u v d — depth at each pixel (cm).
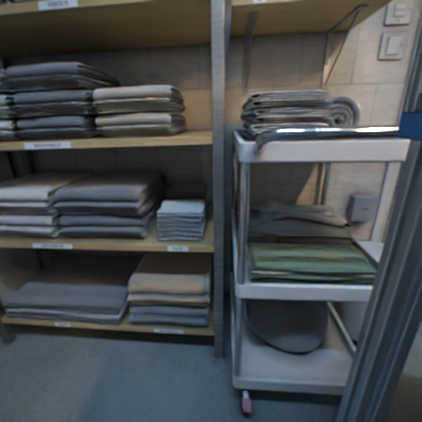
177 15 69.5
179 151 114.8
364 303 97.2
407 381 89.4
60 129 76.5
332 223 86.7
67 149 119.4
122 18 70.2
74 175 110.1
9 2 65.6
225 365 98.2
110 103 72.9
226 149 112.5
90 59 104.4
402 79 96.4
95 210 86.7
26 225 92.0
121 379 93.9
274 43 96.3
